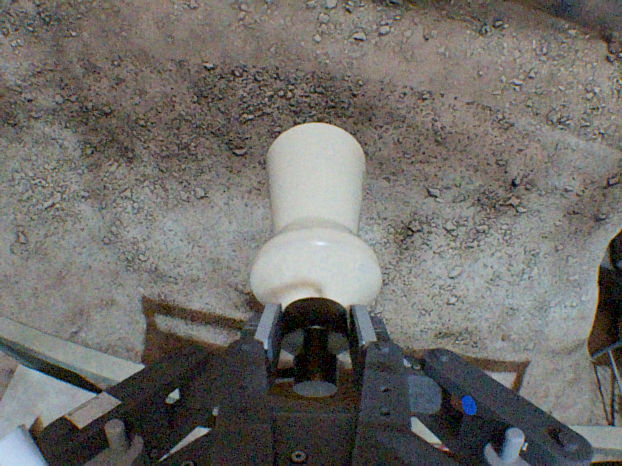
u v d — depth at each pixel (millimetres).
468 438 86
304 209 184
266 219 955
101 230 1034
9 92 771
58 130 867
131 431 80
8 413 400
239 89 715
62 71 738
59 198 981
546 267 887
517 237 837
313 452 70
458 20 566
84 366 329
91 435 68
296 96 721
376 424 71
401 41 614
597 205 723
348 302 160
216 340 1126
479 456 81
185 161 880
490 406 80
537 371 1016
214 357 116
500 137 682
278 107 744
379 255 926
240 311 1073
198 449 69
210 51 663
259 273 164
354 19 603
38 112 825
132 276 1088
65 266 1070
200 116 775
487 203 784
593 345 1387
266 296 168
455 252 877
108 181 960
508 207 781
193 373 103
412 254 903
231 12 612
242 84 705
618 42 491
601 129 593
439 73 636
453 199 801
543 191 731
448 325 952
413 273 915
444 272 900
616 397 1219
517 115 641
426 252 892
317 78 686
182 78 717
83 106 812
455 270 895
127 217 998
